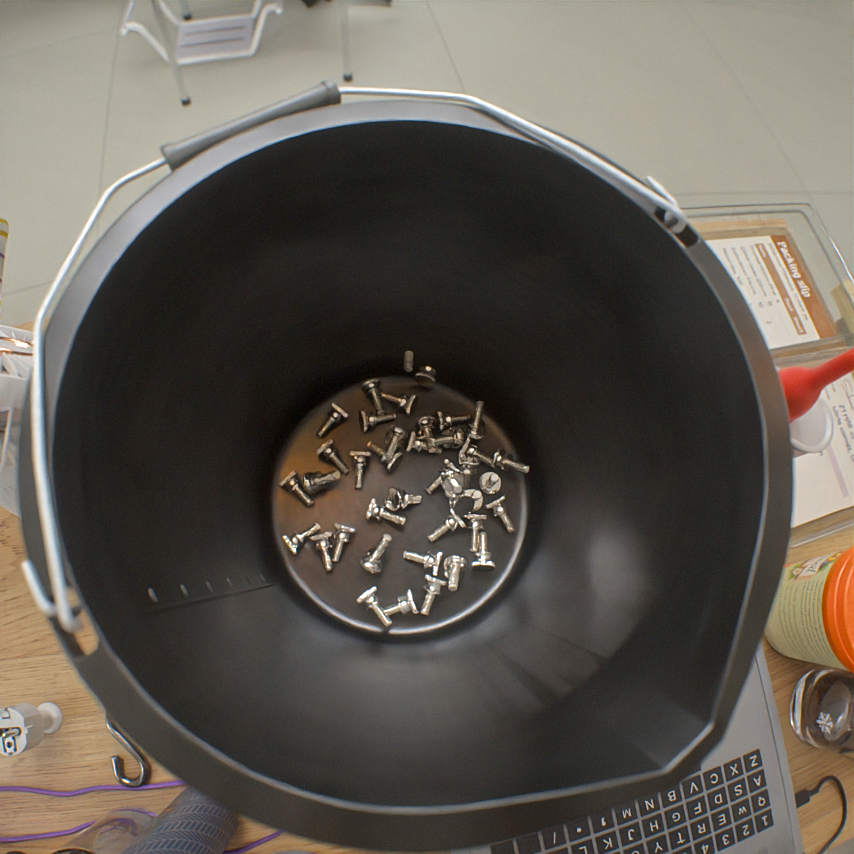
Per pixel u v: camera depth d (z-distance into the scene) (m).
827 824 0.393
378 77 1.596
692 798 0.386
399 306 0.382
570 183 0.254
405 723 0.236
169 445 0.281
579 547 0.345
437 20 1.714
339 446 0.452
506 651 0.313
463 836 0.159
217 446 0.341
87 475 0.207
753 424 0.215
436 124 0.247
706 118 1.670
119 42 1.607
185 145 0.229
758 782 0.390
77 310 0.203
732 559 0.205
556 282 0.311
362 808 0.160
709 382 0.242
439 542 0.434
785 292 0.552
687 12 1.890
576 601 0.305
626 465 0.313
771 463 0.205
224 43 1.592
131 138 1.467
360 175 0.271
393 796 0.169
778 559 0.193
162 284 0.243
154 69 1.565
